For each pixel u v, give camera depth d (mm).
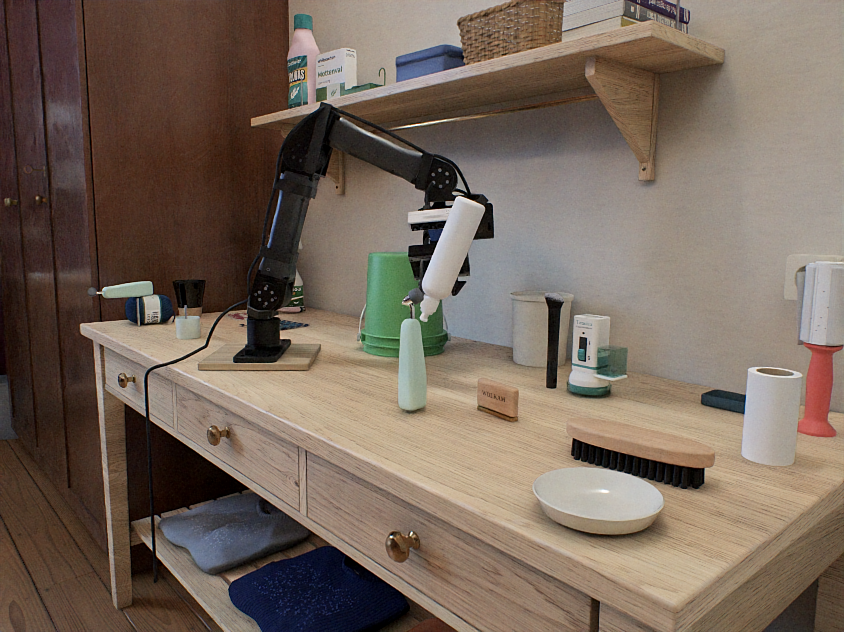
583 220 1250
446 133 1515
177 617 1684
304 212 1198
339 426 838
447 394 1001
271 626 1261
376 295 1283
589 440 711
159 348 1333
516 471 692
